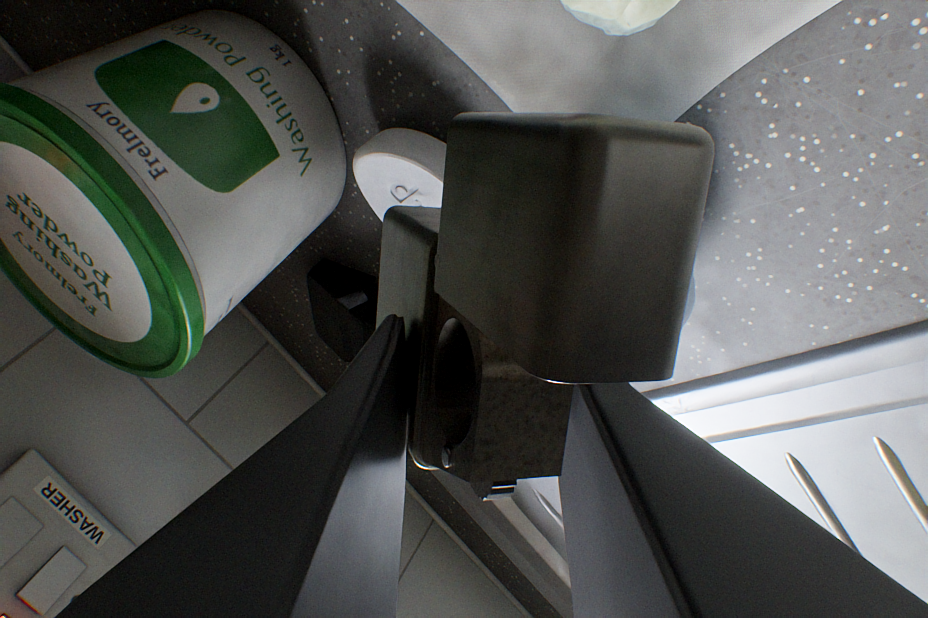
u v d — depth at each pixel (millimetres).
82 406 400
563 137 59
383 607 88
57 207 264
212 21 314
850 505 342
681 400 342
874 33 211
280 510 63
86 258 279
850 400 297
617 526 69
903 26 206
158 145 256
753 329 301
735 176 263
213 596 53
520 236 67
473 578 555
